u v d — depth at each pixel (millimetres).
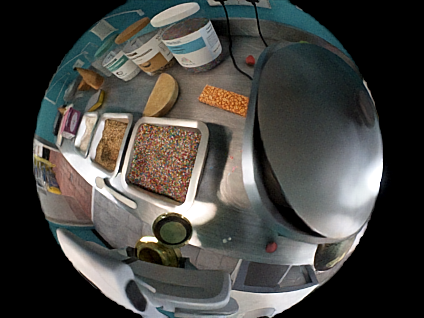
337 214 63
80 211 1646
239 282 404
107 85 538
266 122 92
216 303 78
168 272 130
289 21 233
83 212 1689
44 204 727
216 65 370
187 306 74
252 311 269
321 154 74
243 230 276
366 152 57
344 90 71
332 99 75
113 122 387
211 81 363
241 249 267
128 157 311
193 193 253
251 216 278
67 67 518
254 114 105
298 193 78
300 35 258
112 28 329
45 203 794
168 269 137
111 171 338
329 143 73
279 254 240
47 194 1084
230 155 314
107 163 362
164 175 309
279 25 262
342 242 113
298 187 78
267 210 90
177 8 198
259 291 326
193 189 254
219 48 330
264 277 680
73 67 556
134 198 364
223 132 328
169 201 272
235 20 307
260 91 97
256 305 289
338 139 70
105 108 492
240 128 318
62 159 2465
